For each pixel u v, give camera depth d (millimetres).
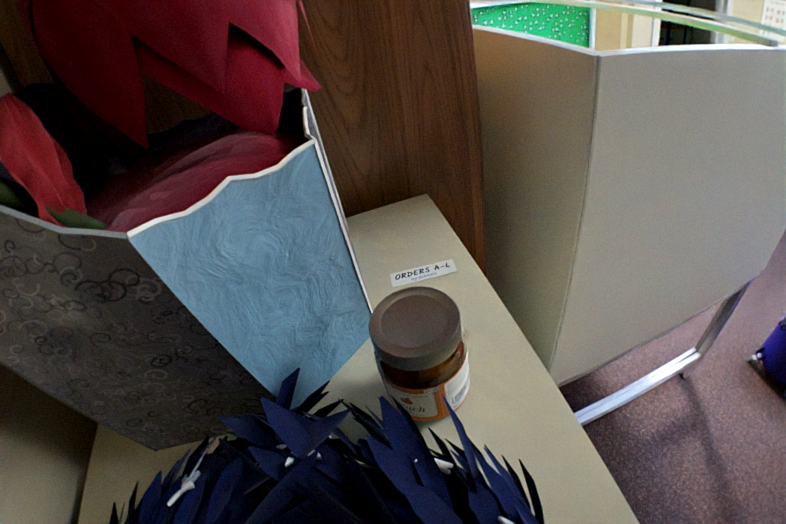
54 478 252
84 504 248
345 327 327
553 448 246
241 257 204
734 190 641
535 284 797
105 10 149
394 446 199
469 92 488
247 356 232
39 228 122
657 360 1609
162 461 282
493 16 1332
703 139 520
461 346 251
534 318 857
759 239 836
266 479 192
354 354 345
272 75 229
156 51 182
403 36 418
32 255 130
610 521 197
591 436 1427
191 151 284
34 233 123
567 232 603
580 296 687
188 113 400
